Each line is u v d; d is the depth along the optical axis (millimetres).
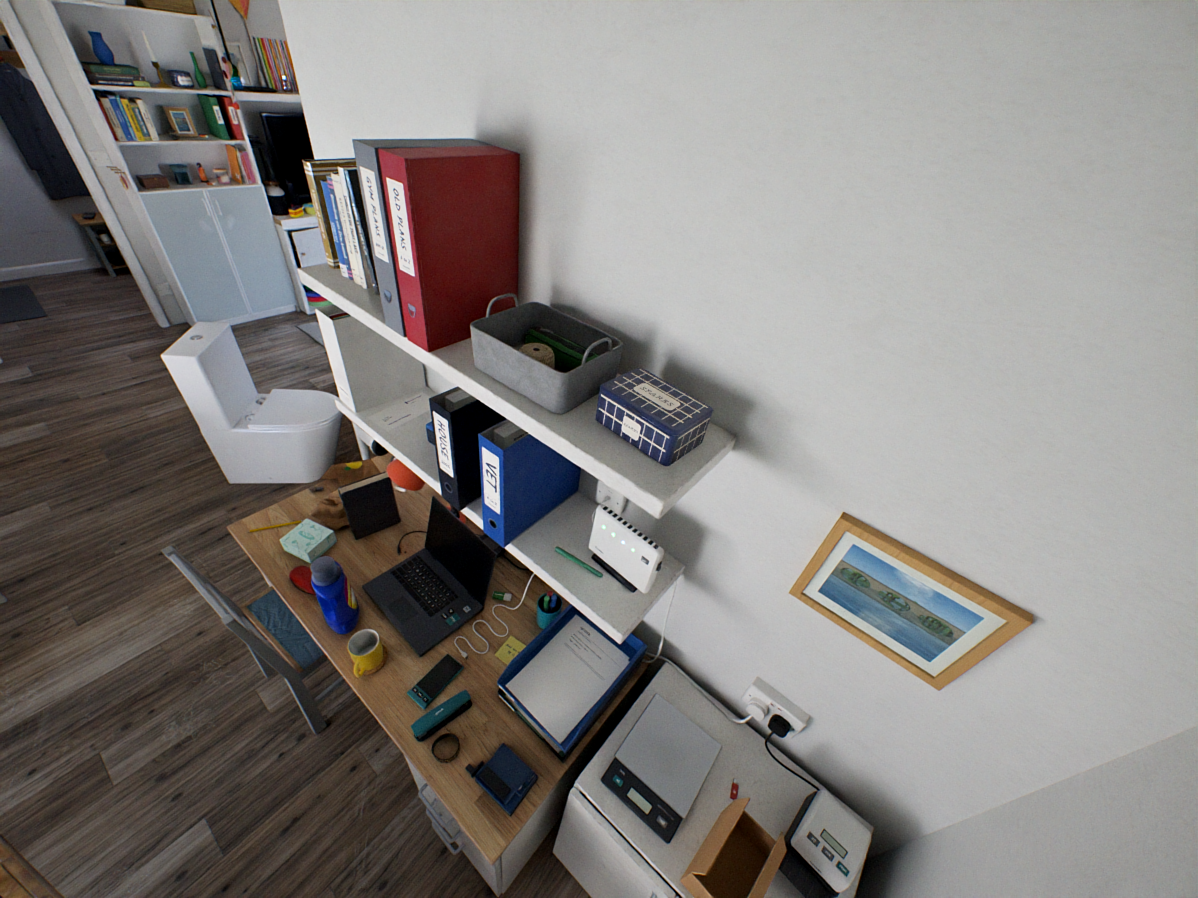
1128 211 495
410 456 1372
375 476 1604
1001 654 789
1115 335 541
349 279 1246
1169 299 504
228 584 2275
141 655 1988
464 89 976
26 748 1705
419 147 873
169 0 2933
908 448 738
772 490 934
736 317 821
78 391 3182
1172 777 648
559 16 784
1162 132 460
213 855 1555
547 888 1596
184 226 3474
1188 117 447
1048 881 728
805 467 865
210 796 1668
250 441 2571
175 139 3261
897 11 537
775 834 1124
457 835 1316
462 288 1002
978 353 629
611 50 755
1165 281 500
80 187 4177
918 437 721
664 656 1459
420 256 890
